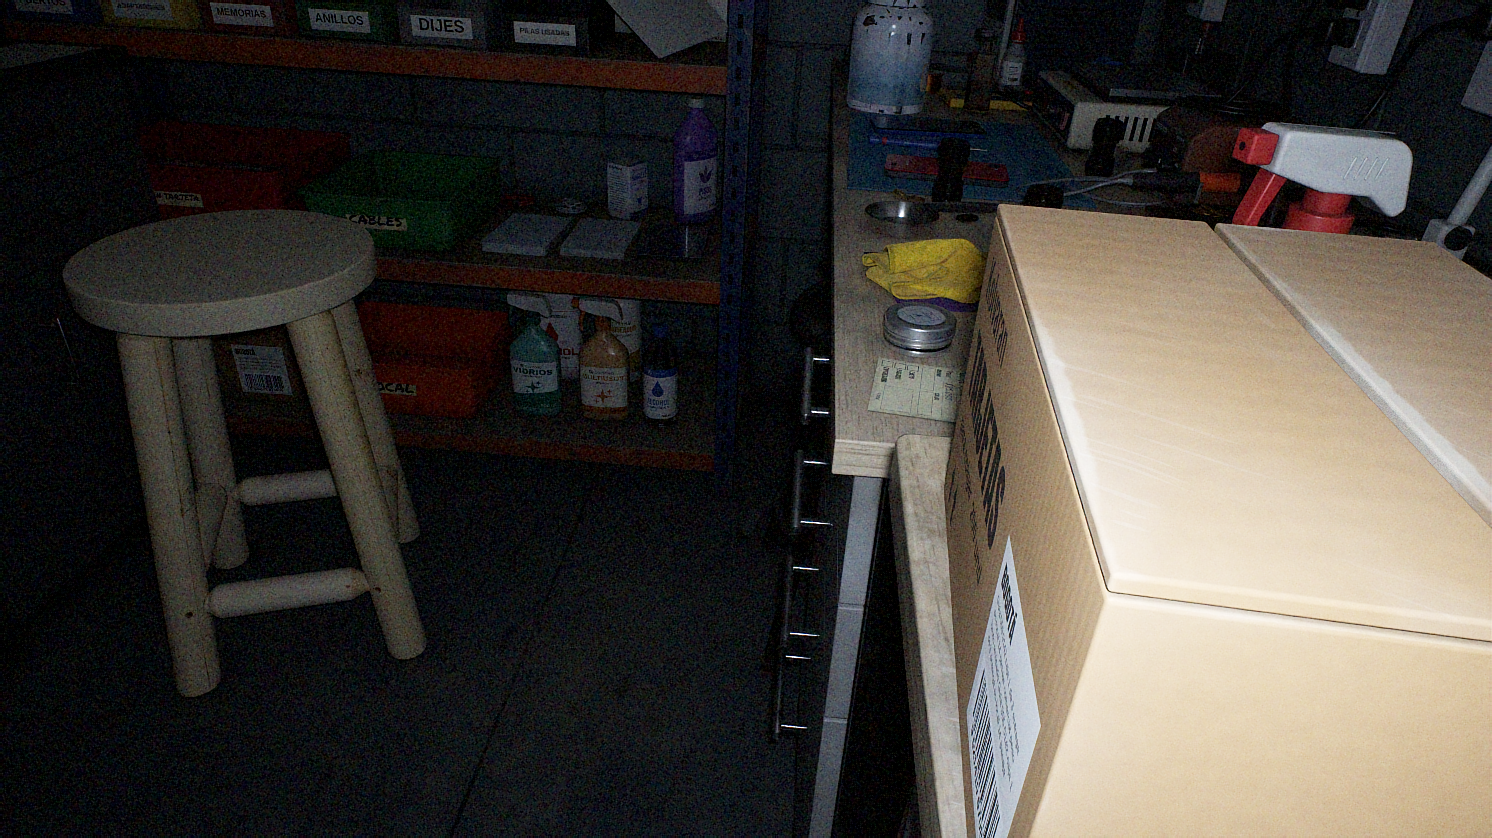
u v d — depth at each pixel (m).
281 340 1.793
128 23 1.478
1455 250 0.769
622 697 1.360
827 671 0.665
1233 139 0.948
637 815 1.189
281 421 1.813
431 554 1.625
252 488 1.503
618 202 1.857
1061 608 0.166
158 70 1.894
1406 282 0.259
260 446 1.900
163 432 1.164
